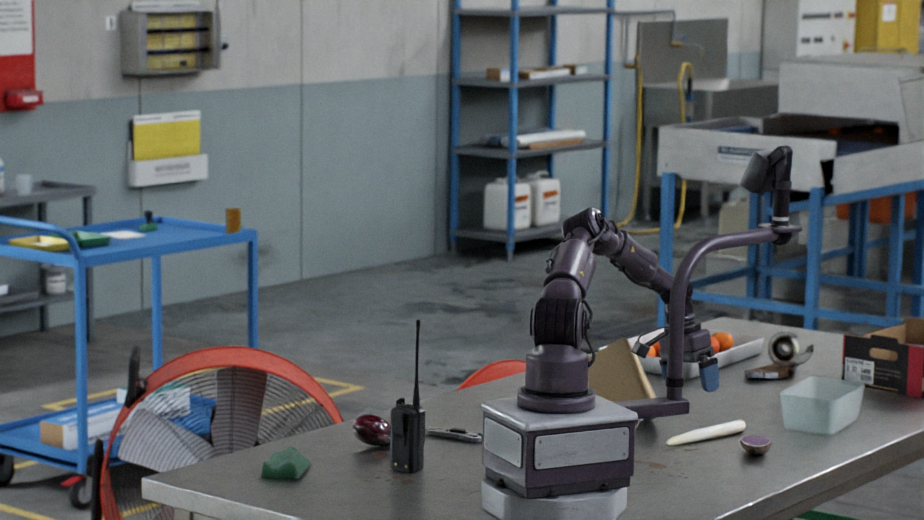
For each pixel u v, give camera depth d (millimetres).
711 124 9234
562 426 3184
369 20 10753
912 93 8097
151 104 9544
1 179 8688
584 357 3245
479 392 4144
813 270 8424
